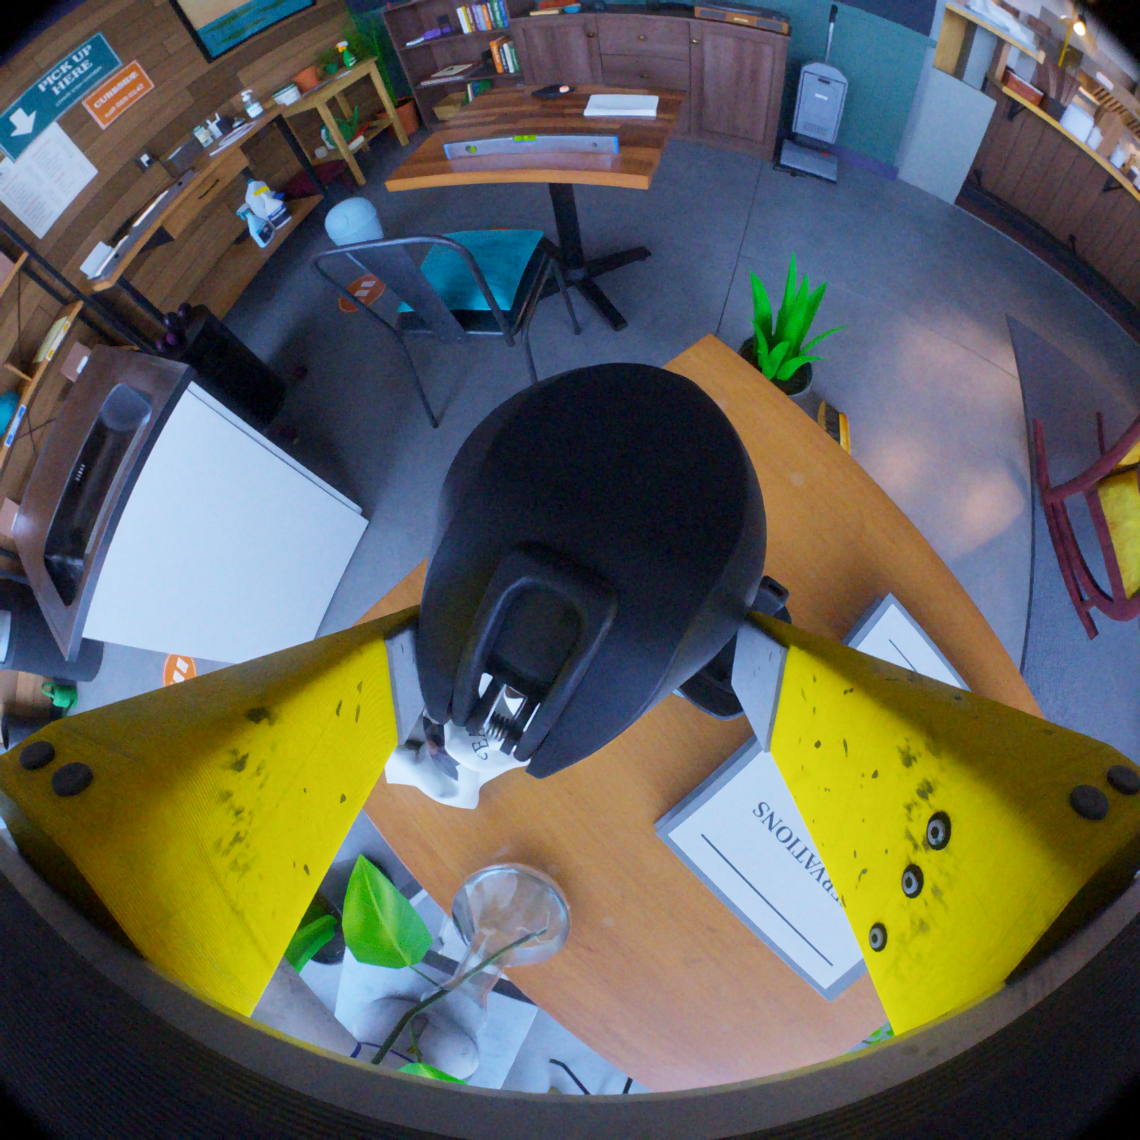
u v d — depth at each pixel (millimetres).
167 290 1628
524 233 1087
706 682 219
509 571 65
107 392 752
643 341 1557
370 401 1650
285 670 53
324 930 878
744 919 323
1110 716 957
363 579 1485
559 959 364
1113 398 1218
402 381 1651
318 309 1848
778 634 77
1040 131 731
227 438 867
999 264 1491
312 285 1911
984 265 1497
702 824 355
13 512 1056
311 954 802
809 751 60
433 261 1085
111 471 838
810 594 415
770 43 1033
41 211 624
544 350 1597
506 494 72
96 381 787
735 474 74
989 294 1453
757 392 468
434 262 1082
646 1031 330
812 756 59
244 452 931
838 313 1502
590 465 73
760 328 1137
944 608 390
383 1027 424
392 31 1334
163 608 838
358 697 63
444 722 90
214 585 979
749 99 1427
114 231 1110
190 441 773
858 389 1420
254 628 1167
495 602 66
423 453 1560
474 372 1613
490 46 1636
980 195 1531
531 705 89
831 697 55
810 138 1592
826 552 421
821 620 408
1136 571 741
